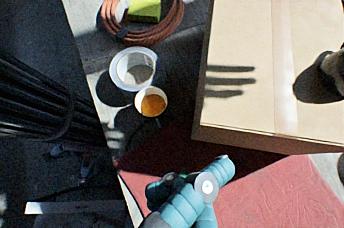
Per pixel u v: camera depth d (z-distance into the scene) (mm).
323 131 198
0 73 417
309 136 196
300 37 241
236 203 303
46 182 1207
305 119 202
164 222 62
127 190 304
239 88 213
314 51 235
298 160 329
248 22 247
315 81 219
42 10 1671
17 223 1126
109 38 402
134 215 293
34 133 547
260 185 313
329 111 207
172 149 327
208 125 198
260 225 294
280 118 200
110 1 407
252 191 310
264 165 325
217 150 330
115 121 342
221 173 81
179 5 408
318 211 303
